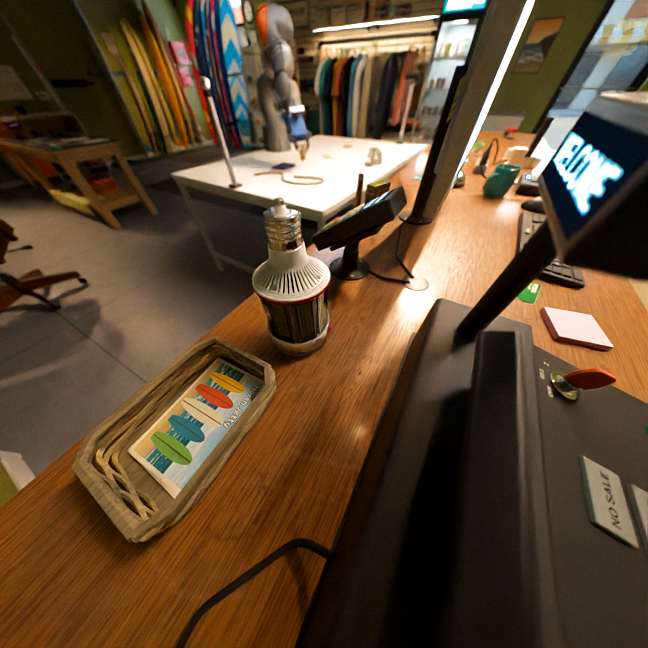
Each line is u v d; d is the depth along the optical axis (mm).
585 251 86
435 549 120
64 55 3841
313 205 1011
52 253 2321
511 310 389
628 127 87
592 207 86
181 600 175
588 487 160
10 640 163
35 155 2327
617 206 75
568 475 165
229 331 364
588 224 85
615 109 102
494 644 60
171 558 190
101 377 1324
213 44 4530
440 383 186
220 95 5161
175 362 268
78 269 2112
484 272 467
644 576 138
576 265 91
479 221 636
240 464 237
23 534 202
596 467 169
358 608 107
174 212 3031
